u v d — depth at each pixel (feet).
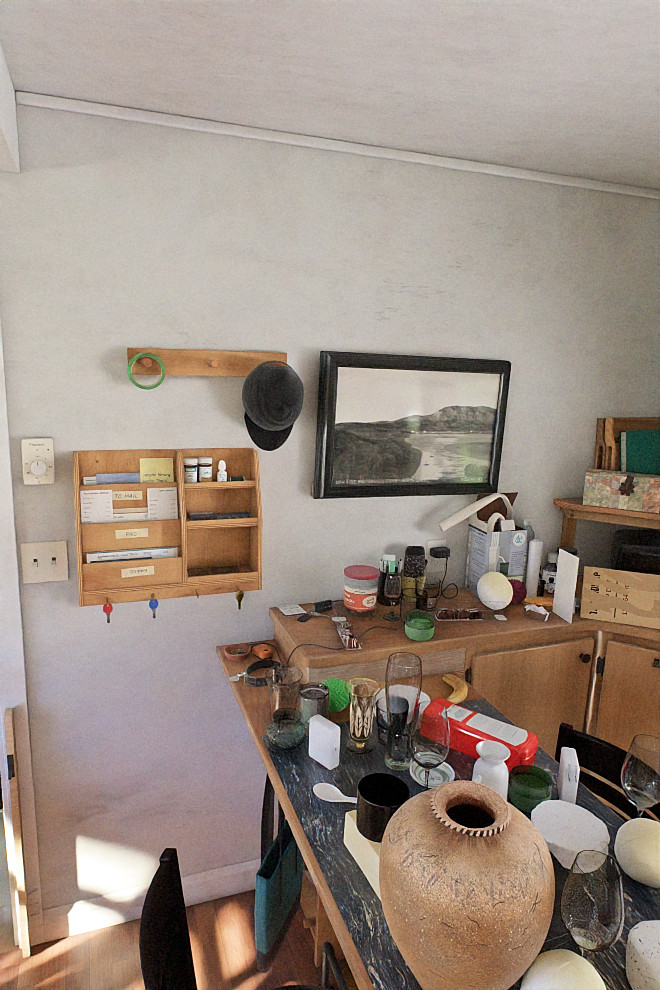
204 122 5.453
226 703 6.728
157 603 5.762
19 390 5.452
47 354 5.467
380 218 6.200
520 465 7.360
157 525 5.834
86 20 3.872
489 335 6.871
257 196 5.776
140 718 6.440
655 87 4.533
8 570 5.675
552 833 3.929
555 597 6.745
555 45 3.980
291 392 5.823
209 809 6.925
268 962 5.605
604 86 4.545
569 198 6.852
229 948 6.552
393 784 3.878
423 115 5.208
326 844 3.948
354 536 6.827
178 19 3.823
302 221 5.956
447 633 6.169
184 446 6.022
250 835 7.171
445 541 7.210
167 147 5.447
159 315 5.706
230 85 4.750
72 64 4.487
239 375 5.998
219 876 7.096
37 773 6.200
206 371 5.888
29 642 5.917
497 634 6.194
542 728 6.657
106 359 5.633
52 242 5.306
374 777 3.886
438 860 2.786
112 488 5.746
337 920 3.425
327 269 6.129
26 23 3.934
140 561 5.731
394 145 5.975
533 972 2.814
